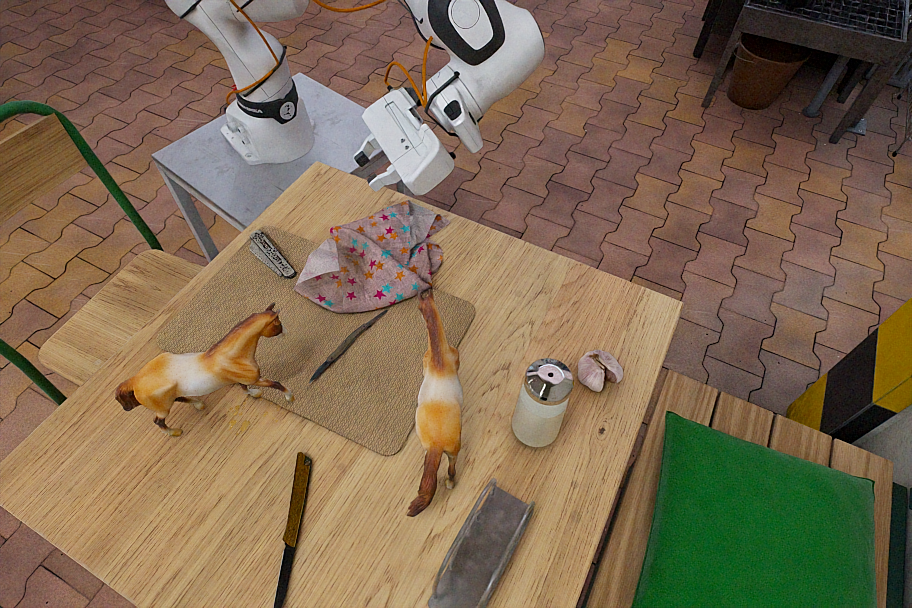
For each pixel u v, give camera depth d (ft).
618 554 2.911
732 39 6.938
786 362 5.308
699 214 6.482
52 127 3.331
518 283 2.767
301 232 2.965
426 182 2.528
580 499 2.140
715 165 6.999
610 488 2.166
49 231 6.270
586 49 8.604
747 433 3.313
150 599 1.930
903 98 7.876
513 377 2.454
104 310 3.801
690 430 3.084
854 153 7.153
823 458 3.224
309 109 4.323
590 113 7.630
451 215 3.046
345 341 2.518
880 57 6.353
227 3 3.094
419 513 2.106
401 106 2.732
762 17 6.615
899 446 3.498
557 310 2.670
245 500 2.132
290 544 2.018
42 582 4.151
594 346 2.551
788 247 6.183
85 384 2.422
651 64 8.363
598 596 2.794
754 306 5.699
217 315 2.624
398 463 2.221
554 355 2.522
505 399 2.390
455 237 2.949
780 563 2.600
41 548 4.292
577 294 2.728
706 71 8.258
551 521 2.092
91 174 6.840
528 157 7.073
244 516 2.097
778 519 2.716
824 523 2.701
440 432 1.882
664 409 3.403
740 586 2.551
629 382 2.442
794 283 5.880
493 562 1.994
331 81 8.054
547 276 2.795
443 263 2.842
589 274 2.804
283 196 3.128
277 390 2.393
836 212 6.514
